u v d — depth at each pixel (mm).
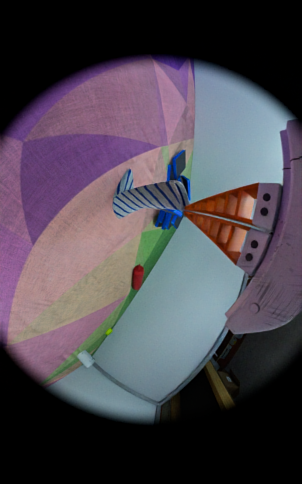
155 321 601
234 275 664
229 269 697
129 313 649
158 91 80
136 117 112
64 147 66
